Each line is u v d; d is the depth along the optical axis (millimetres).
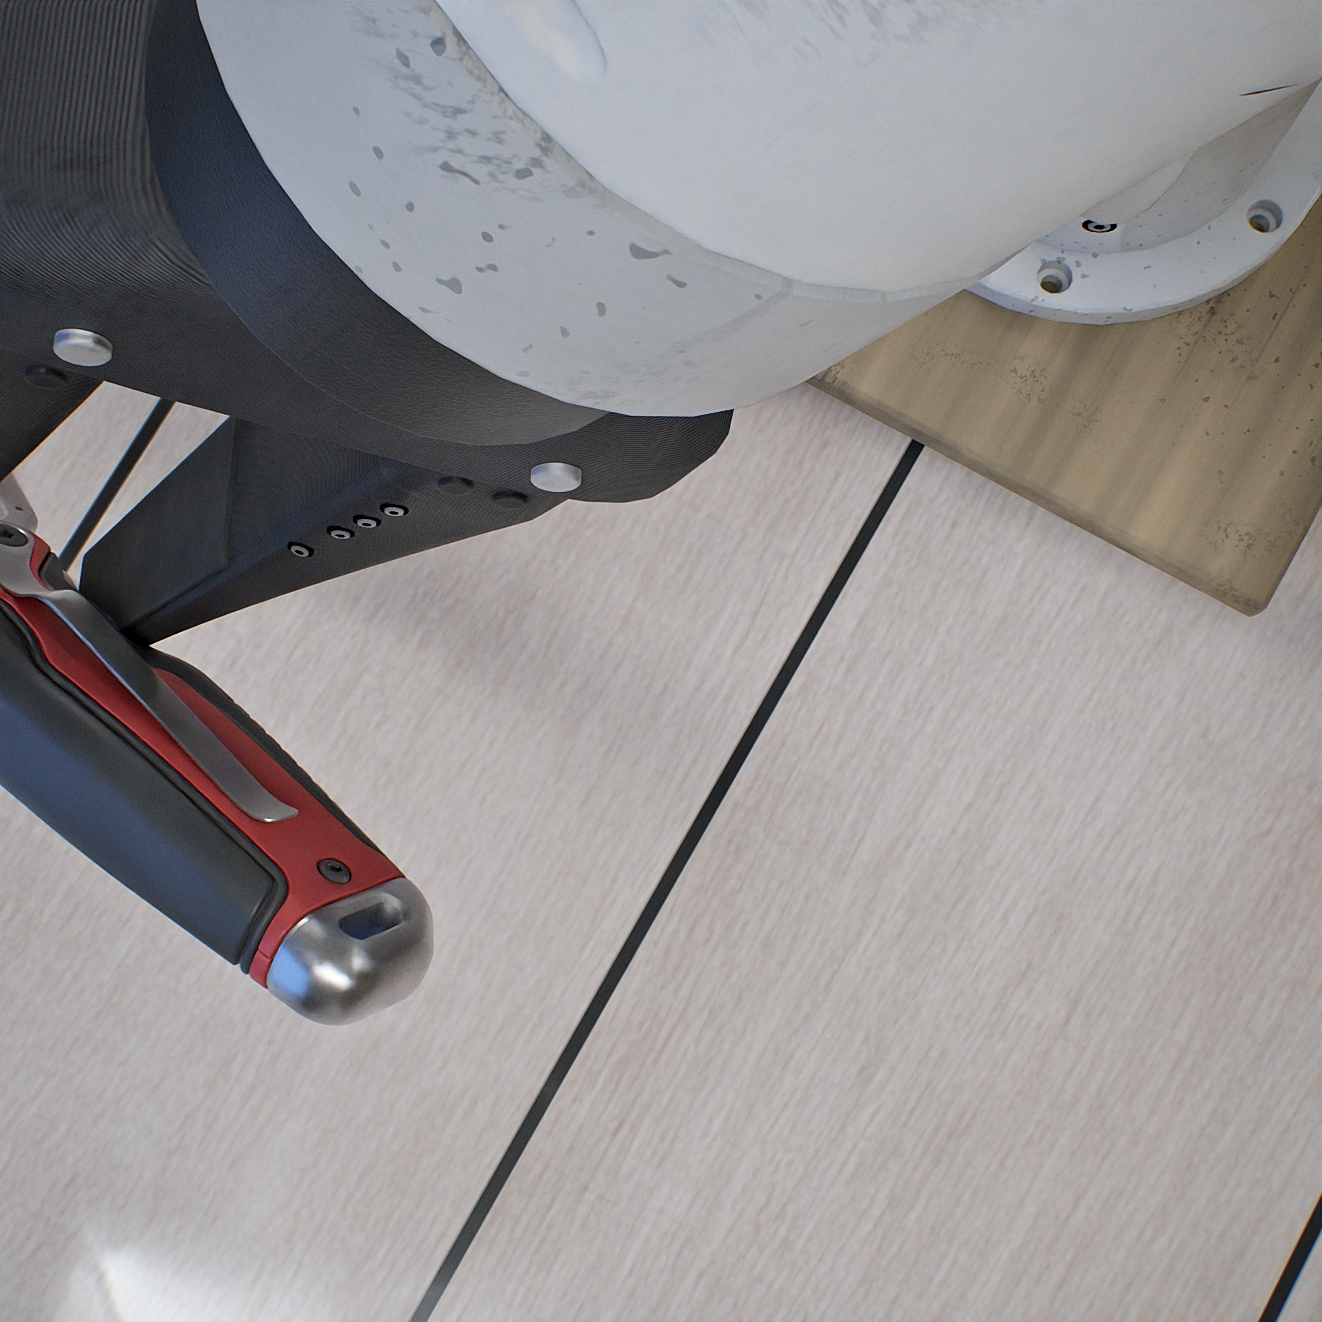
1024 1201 539
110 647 328
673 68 146
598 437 239
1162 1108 543
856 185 152
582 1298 535
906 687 563
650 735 561
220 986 550
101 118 210
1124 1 131
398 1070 546
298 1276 537
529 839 556
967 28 135
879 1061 545
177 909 312
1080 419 563
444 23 156
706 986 549
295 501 289
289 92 171
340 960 302
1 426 256
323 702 563
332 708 563
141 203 207
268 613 568
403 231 172
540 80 153
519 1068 545
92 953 552
